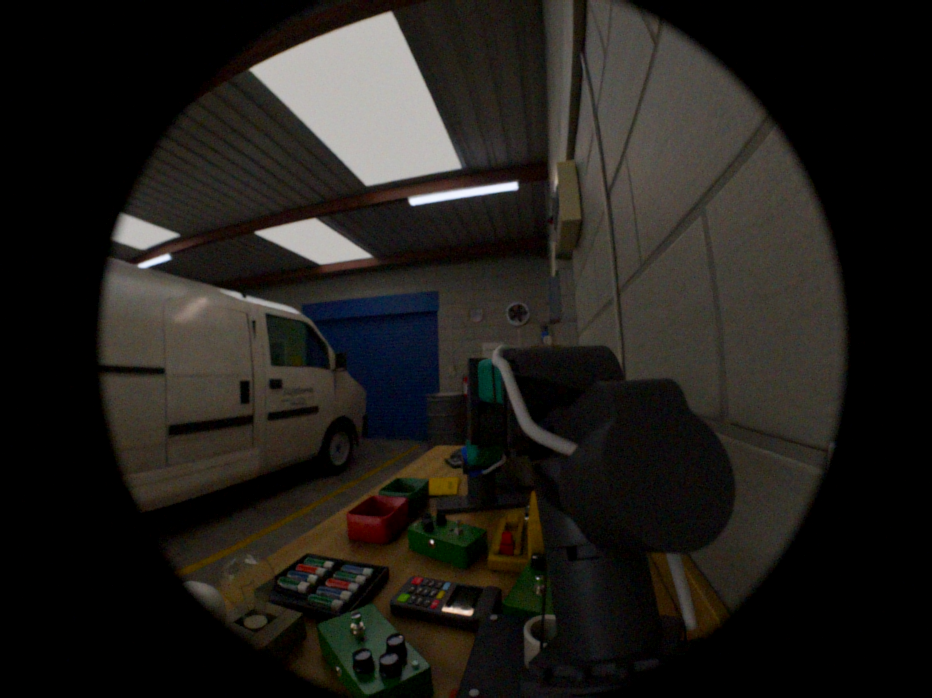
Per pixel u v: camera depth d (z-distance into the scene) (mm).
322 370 3717
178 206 3435
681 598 147
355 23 1675
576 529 165
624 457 117
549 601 330
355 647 264
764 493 220
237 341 2648
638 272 551
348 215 4205
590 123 822
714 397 308
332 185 3487
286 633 281
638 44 386
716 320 301
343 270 5826
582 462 134
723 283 280
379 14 1493
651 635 137
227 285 6386
